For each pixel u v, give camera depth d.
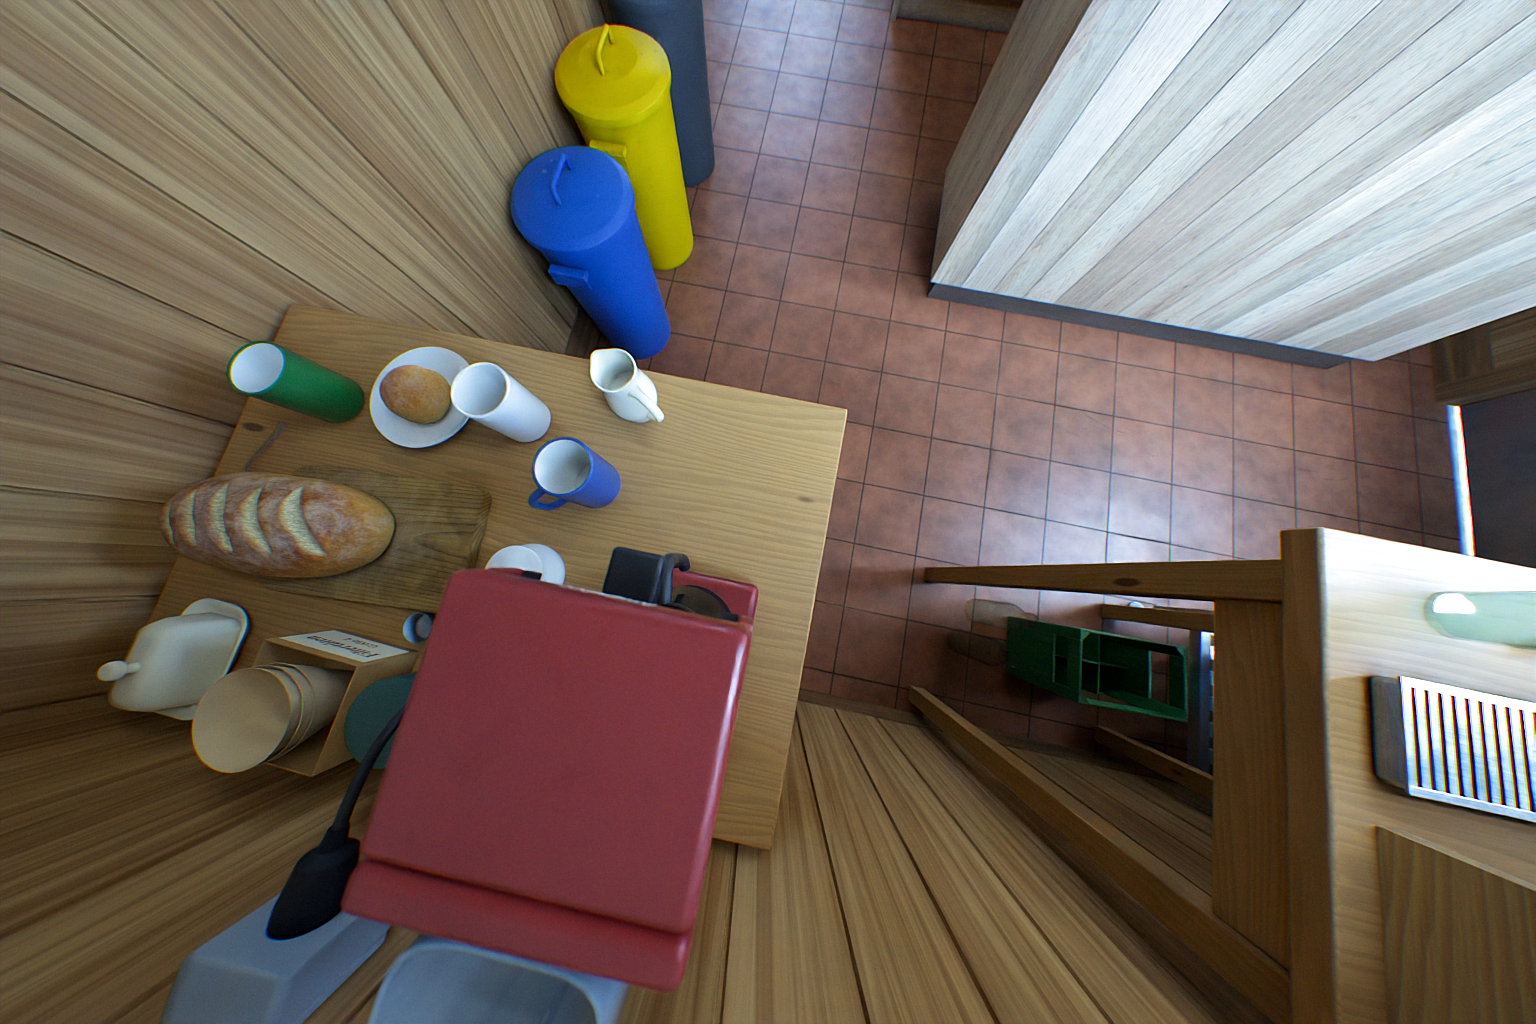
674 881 0.153
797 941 0.359
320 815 0.387
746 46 1.589
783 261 1.423
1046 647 1.024
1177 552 1.245
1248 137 0.791
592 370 0.433
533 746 0.161
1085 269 1.147
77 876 0.291
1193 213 0.945
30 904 0.268
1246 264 1.038
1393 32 0.631
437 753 0.160
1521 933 0.249
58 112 0.378
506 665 0.166
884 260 1.423
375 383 0.516
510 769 0.159
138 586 0.483
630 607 0.173
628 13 1.009
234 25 0.472
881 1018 0.308
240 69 0.483
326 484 0.440
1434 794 0.297
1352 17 0.625
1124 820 0.750
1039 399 1.332
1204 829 0.784
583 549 0.499
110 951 0.252
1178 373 1.347
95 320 0.419
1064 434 1.311
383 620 0.485
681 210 1.245
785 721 0.465
